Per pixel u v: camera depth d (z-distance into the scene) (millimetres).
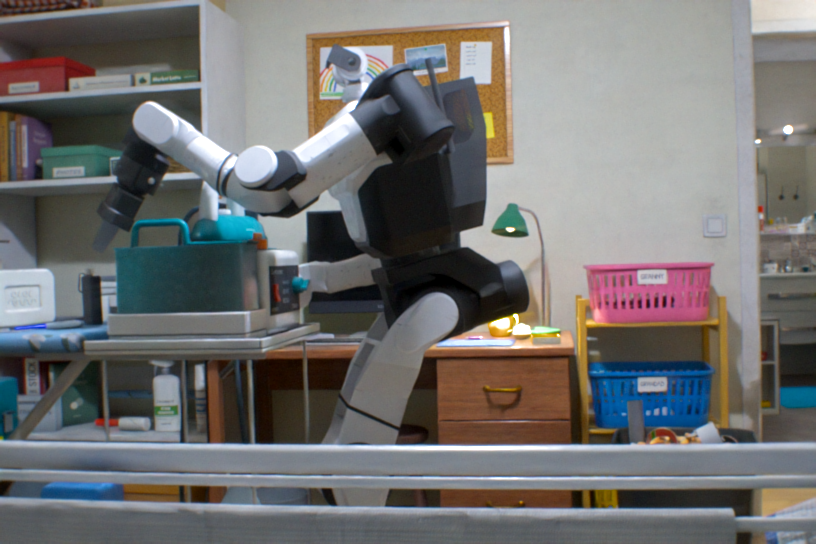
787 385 6828
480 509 360
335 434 1814
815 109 7359
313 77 3437
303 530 362
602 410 2992
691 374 2919
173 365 3549
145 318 1573
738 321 3244
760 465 464
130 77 3150
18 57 3501
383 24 3407
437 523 356
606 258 3306
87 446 521
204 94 3078
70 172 3186
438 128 1582
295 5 3454
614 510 352
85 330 1669
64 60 3188
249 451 505
